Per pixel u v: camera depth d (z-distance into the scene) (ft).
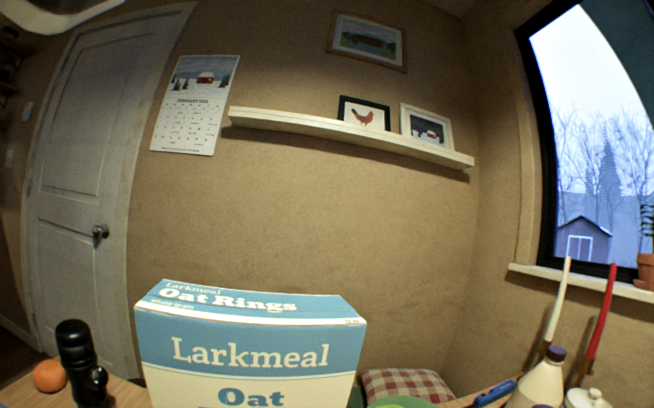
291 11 2.464
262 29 2.413
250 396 0.484
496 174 2.420
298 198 2.450
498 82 2.264
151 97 2.184
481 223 2.637
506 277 2.038
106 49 2.090
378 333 2.547
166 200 2.260
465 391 2.030
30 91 1.769
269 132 2.419
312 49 2.492
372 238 2.546
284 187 2.433
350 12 2.510
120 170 2.176
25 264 1.757
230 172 2.361
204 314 0.477
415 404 0.927
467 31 2.739
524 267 1.701
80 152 2.075
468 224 2.727
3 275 1.632
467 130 2.757
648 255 0.491
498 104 2.325
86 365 0.495
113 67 2.132
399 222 2.590
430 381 1.891
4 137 1.656
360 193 2.535
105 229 2.108
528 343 1.449
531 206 1.783
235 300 0.598
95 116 2.109
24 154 1.802
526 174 1.873
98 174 2.134
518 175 2.038
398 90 2.624
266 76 2.418
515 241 2.003
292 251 2.434
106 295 2.106
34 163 1.872
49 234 1.952
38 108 1.840
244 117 2.090
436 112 2.691
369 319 2.534
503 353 1.726
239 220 2.368
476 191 2.755
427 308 2.635
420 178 2.635
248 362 0.486
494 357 1.830
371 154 2.559
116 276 2.098
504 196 2.258
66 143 2.020
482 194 2.674
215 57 2.314
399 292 2.584
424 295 2.629
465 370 2.201
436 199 2.661
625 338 0.533
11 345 1.367
